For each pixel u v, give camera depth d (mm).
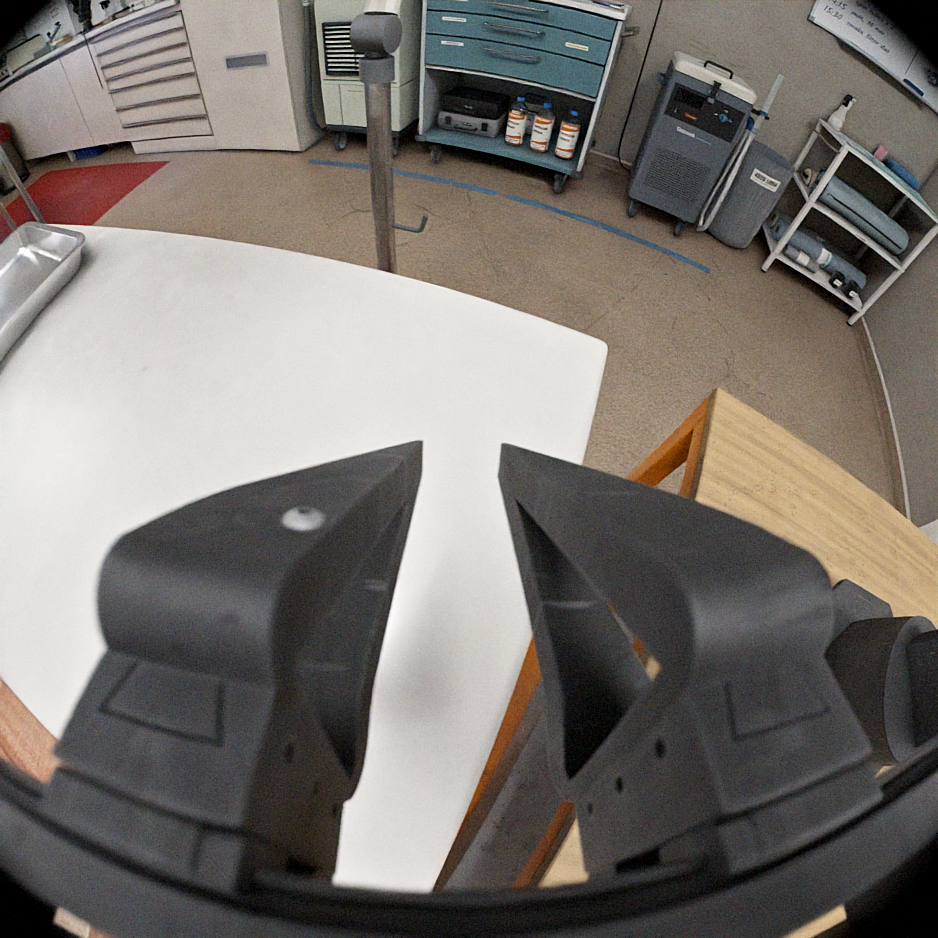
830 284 1515
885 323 1361
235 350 236
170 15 994
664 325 1381
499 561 197
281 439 214
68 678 147
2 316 244
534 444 223
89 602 166
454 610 186
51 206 1665
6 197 1845
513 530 92
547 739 66
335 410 223
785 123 1220
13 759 117
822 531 314
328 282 263
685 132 1207
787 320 1514
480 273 1402
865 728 183
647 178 1460
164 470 201
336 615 68
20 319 224
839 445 1251
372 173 475
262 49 1222
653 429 1190
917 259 1111
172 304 251
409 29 1176
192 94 1461
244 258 272
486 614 186
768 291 1585
